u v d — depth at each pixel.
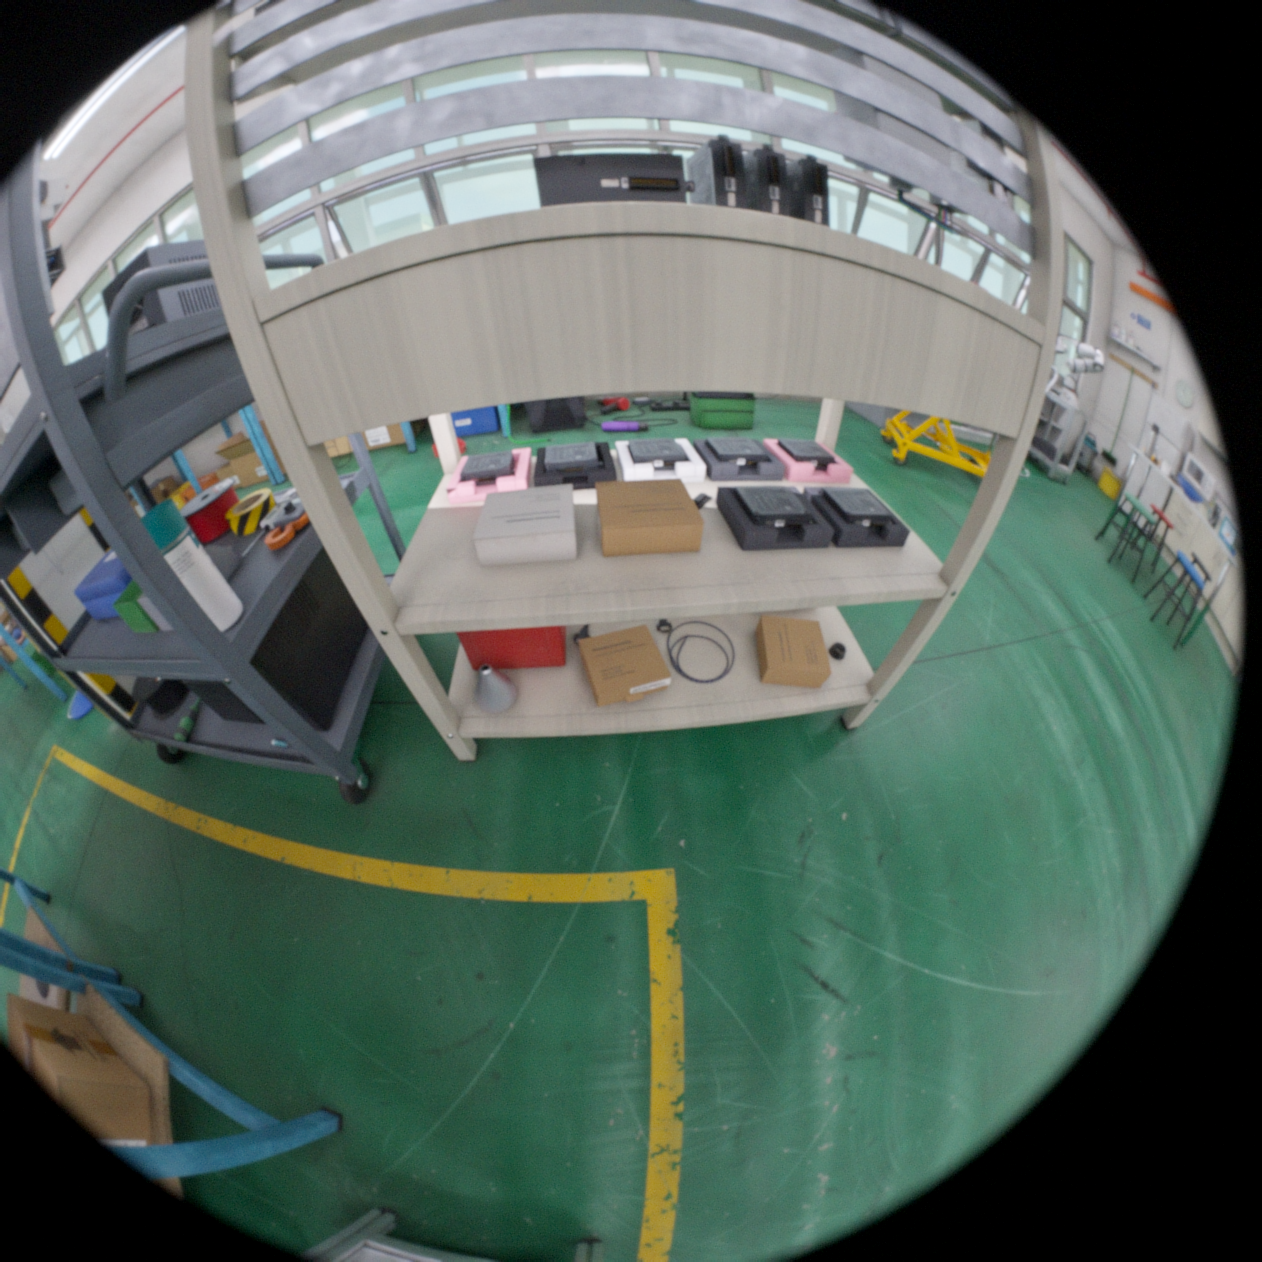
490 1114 0.291
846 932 0.424
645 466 0.651
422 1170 0.183
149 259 0.203
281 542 0.594
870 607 0.924
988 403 0.222
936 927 0.357
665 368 0.271
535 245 0.207
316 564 0.678
